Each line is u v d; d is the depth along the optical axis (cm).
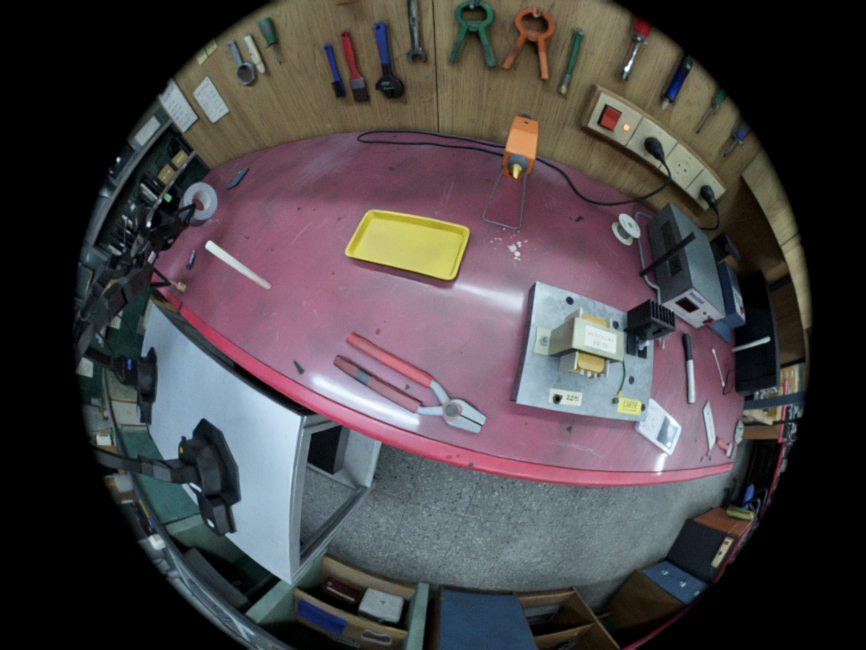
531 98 25.3
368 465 87.8
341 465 86.1
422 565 84.8
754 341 17.4
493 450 25.6
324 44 14.8
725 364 25.6
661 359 27.2
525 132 19.2
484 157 37.3
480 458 25.4
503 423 26.4
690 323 27.4
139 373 24.9
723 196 15.4
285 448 29.8
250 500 26.6
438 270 30.8
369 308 30.1
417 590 72.2
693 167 16.0
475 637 35.4
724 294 24.7
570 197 34.7
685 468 21.5
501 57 18.3
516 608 56.8
